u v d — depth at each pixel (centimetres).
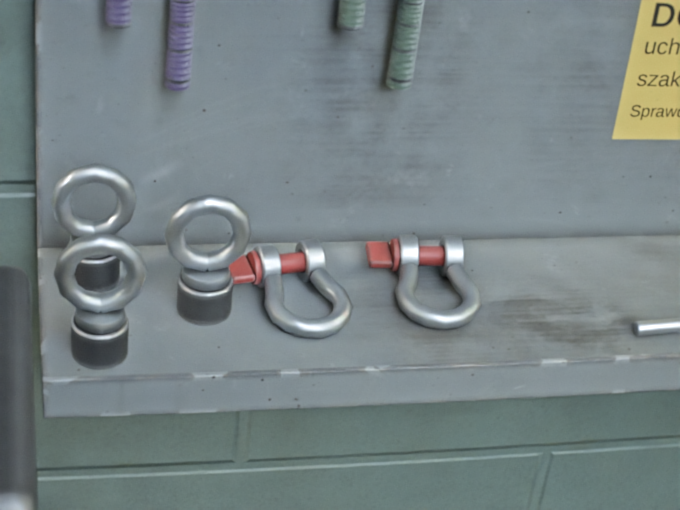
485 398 88.7
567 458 117.7
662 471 120.8
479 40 92.5
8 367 64.7
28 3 87.2
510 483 118.1
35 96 90.8
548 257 100.1
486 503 118.8
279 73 91.2
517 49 93.4
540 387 89.1
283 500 114.3
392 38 91.3
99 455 108.2
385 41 91.3
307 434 110.9
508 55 93.5
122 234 95.7
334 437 111.6
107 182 88.3
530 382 88.7
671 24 94.3
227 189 95.3
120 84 89.5
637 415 116.5
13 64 89.2
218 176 94.6
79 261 81.9
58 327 88.0
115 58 88.5
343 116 93.8
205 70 90.1
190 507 112.9
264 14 88.7
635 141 99.2
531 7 91.9
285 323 89.1
